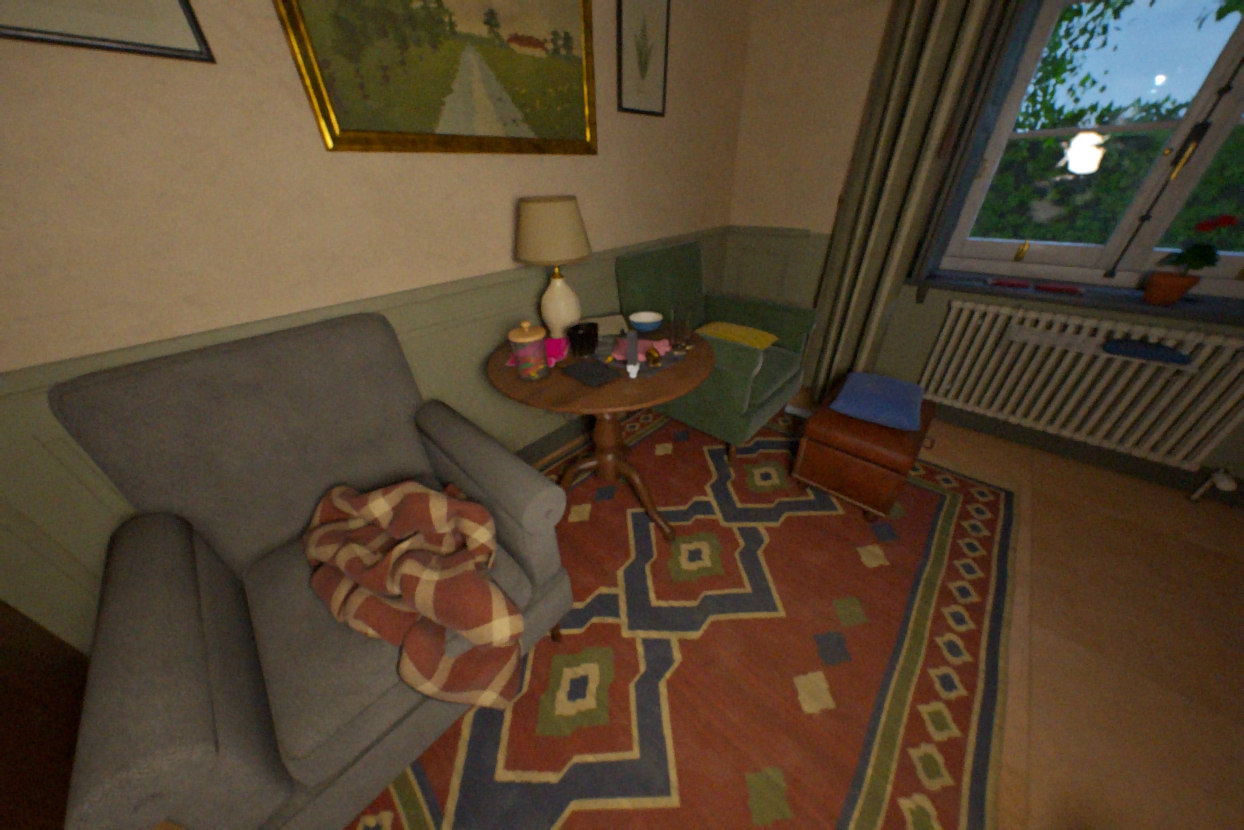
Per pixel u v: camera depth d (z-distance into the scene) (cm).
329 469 107.6
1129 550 143.4
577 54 141.0
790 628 122.1
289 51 91.3
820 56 194.0
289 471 101.2
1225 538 146.7
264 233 98.5
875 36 177.9
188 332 94.5
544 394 109.6
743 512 164.2
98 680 56.1
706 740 98.6
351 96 100.5
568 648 118.8
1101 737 97.2
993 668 110.7
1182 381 150.8
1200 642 115.6
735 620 124.7
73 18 70.1
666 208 208.6
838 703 104.6
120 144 78.8
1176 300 147.0
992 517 158.0
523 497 86.5
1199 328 145.9
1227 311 139.6
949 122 156.0
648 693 107.9
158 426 83.3
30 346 79.0
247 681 72.5
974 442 201.8
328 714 67.6
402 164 115.1
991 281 178.2
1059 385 182.4
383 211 115.5
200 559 83.6
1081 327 166.5
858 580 135.6
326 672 72.8
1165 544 145.2
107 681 55.7
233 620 81.4
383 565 79.9
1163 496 165.8
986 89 149.6
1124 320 161.3
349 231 111.1
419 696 76.5
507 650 84.6
